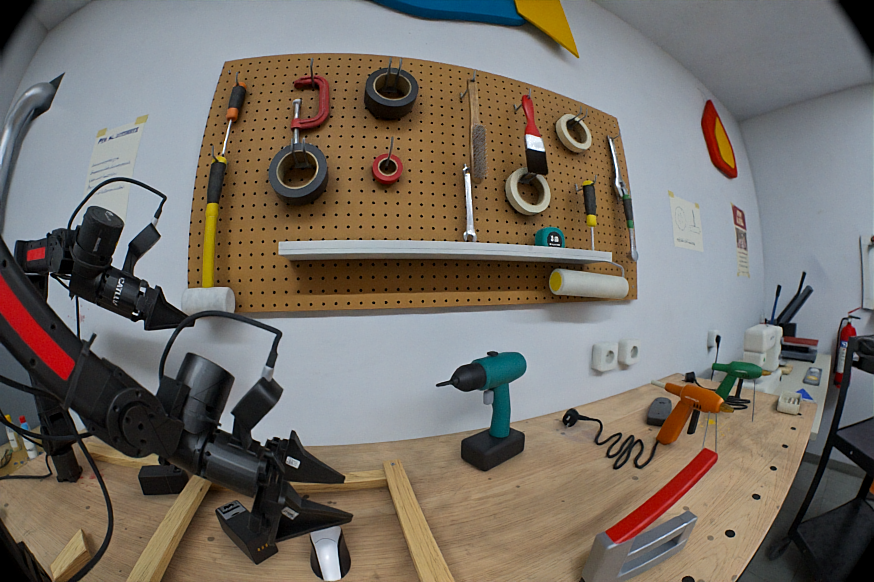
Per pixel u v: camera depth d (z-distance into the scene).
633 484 0.383
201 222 0.490
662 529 0.211
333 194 0.567
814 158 0.728
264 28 0.504
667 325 0.896
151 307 0.269
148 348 0.473
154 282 0.477
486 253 0.553
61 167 0.333
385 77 0.540
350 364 0.608
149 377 0.472
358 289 0.588
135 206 0.449
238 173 0.508
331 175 0.564
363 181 0.583
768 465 0.267
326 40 0.557
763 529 0.155
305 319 0.580
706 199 1.006
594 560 0.200
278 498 0.188
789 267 1.114
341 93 0.559
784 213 1.102
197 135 0.487
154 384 0.476
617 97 0.823
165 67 0.428
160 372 0.218
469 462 0.526
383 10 0.590
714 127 1.028
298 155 0.507
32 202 0.289
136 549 0.165
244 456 0.221
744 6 0.388
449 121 0.629
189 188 0.493
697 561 0.177
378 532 0.338
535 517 0.357
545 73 0.731
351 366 0.608
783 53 0.458
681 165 0.939
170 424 0.173
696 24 0.687
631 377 0.843
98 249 0.199
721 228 1.058
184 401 0.208
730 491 0.265
